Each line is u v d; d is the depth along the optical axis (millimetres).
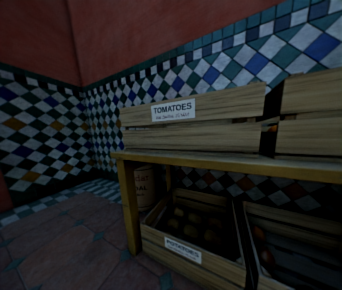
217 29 493
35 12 759
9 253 433
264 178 513
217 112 221
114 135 939
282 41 408
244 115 202
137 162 397
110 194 838
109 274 356
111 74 832
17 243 472
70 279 346
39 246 455
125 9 679
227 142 223
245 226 385
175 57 594
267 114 234
